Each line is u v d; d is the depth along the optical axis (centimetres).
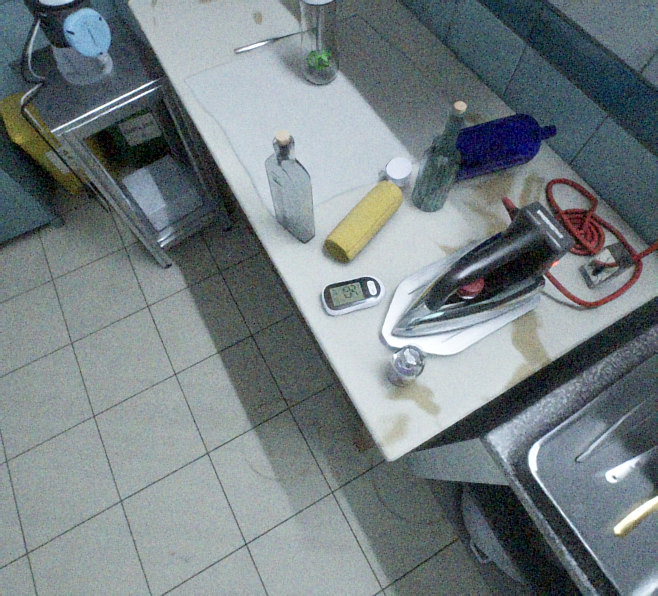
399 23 88.6
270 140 74.7
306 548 117.9
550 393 52.6
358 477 125.6
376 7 91.0
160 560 116.5
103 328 145.1
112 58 99.8
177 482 124.8
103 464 126.8
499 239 57.8
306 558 116.8
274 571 115.5
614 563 44.6
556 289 62.6
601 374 53.2
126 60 99.4
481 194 69.8
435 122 76.5
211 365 139.6
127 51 100.8
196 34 87.3
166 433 130.7
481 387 56.6
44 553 117.1
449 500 119.3
